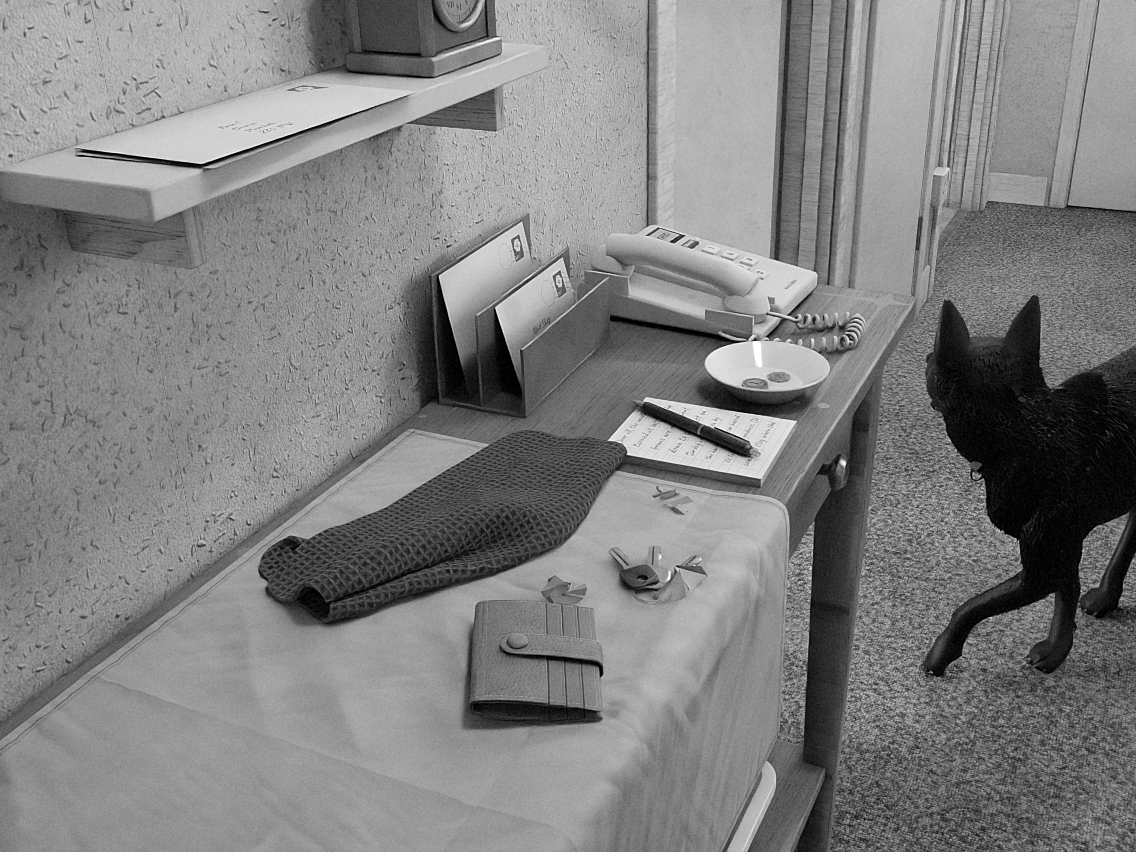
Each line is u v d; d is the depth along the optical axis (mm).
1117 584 2113
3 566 704
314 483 966
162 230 670
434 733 690
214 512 863
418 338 1069
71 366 724
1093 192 4193
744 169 2328
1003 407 1742
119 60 716
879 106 2565
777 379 1085
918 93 2921
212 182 648
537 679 704
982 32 3979
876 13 2339
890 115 2679
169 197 622
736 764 887
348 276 959
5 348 679
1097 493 1738
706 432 982
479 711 689
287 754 677
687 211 2411
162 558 823
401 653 756
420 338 1072
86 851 617
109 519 773
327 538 851
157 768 670
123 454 774
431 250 1063
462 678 733
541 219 1243
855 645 2062
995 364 1736
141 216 618
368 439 1025
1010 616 2125
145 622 794
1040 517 1738
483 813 632
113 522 776
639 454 968
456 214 1090
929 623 2112
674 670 734
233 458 872
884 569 2265
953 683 1967
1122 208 4174
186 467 829
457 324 1059
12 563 709
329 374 959
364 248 972
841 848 1661
